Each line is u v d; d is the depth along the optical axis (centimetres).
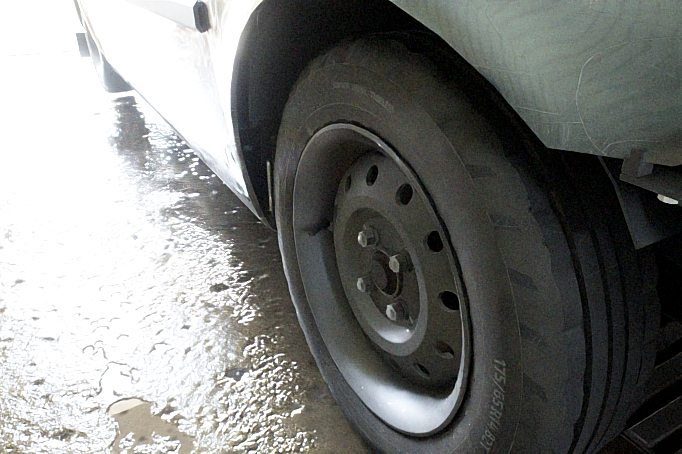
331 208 79.4
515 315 43.3
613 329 44.4
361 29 77.7
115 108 245.2
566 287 41.9
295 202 79.0
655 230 37.3
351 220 70.9
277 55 76.7
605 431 50.3
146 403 86.6
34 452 78.1
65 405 86.1
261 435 81.0
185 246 132.2
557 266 42.0
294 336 101.7
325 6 68.1
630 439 80.7
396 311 65.5
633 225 36.5
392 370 74.6
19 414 84.4
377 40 54.5
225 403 86.8
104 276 120.1
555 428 44.8
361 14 73.7
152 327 103.9
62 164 181.5
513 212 42.3
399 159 52.7
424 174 49.6
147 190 162.6
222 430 81.9
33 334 101.8
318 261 82.4
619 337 45.0
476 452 51.9
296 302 87.0
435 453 59.6
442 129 46.1
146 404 86.4
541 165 43.7
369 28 77.9
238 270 122.7
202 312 108.4
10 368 93.6
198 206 153.1
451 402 55.5
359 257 73.9
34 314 107.4
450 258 49.2
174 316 107.0
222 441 80.0
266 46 73.7
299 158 74.4
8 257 127.0
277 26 69.9
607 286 43.9
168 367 94.3
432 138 47.1
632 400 50.4
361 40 56.3
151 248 131.3
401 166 52.5
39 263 124.7
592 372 44.1
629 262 45.2
